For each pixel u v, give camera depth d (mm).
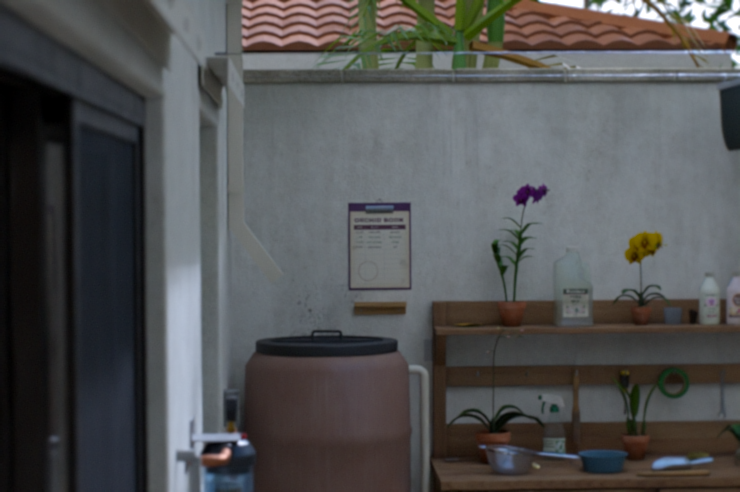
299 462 5997
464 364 6605
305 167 6568
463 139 6586
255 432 6108
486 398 6610
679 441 6608
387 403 6071
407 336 6595
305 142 6566
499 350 6608
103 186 2926
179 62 3896
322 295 6581
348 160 6573
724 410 6577
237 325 6572
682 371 6558
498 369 6578
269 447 6054
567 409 6622
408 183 6583
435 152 6584
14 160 2477
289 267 6574
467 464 6384
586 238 6610
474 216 6594
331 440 5977
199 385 4530
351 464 5997
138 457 3434
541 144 6597
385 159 6578
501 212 6597
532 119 6594
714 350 6636
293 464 6005
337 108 6568
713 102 6616
